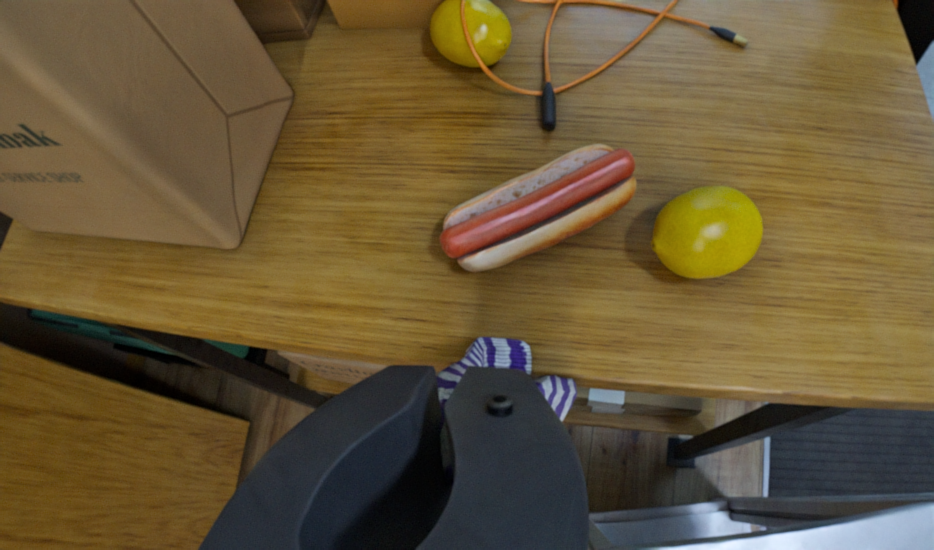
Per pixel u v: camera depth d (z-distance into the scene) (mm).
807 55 377
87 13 230
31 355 611
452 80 417
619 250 343
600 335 325
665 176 357
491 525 86
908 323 292
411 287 356
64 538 652
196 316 376
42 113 240
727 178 349
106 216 371
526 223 329
